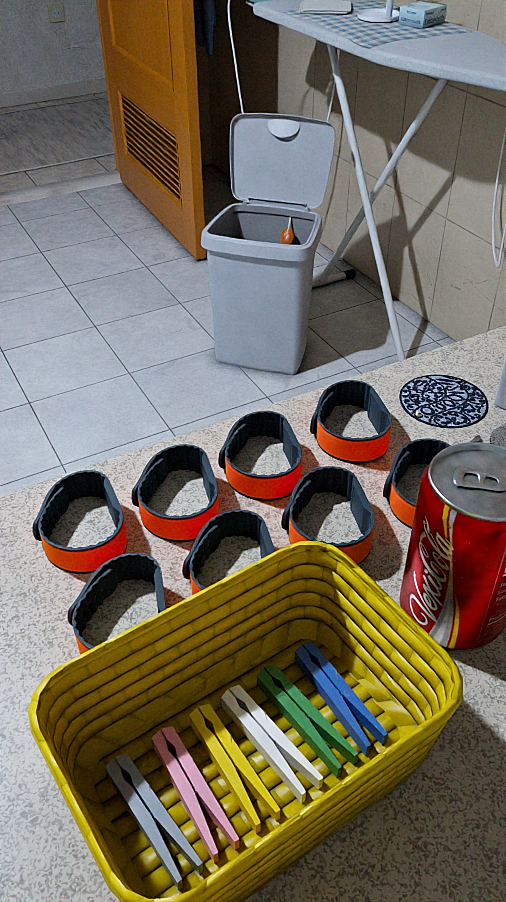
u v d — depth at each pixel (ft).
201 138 11.285
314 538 1.667
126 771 1.308
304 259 6.511
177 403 7.047
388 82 7.472
